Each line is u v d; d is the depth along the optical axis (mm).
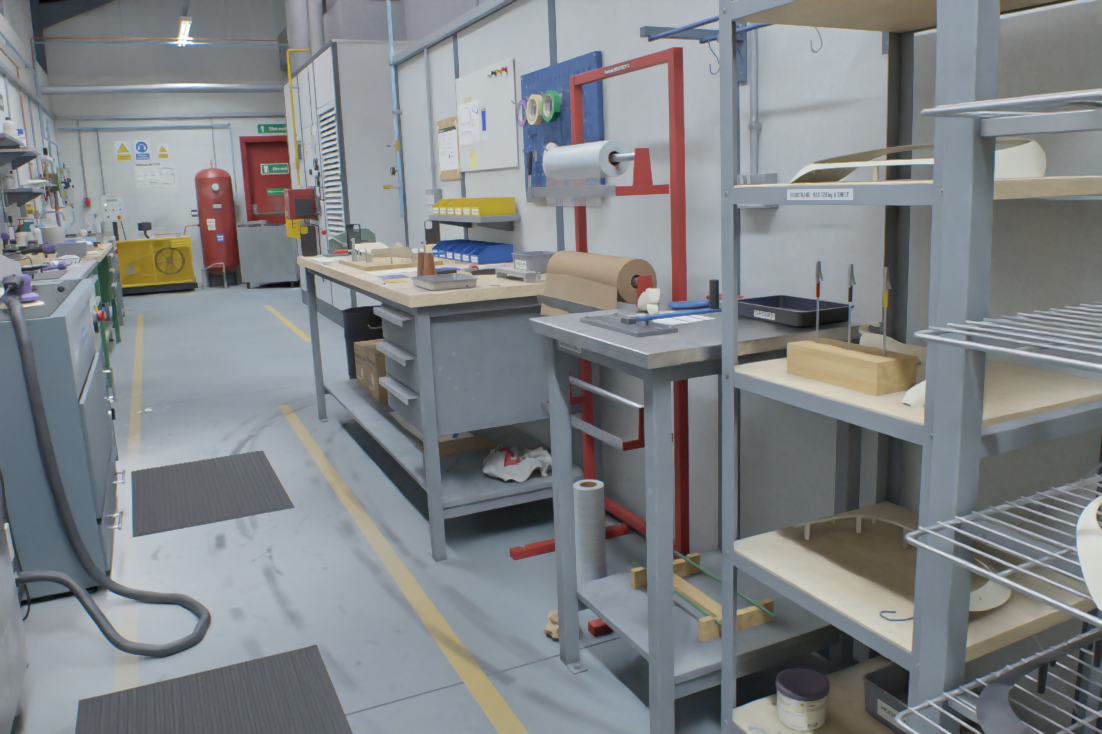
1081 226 1444
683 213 2261
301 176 9148
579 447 3377
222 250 12073
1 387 2489
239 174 12530
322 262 4062
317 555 2951
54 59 11378
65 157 11522
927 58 1690
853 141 1898
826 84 1950
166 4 11861
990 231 963
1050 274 1508
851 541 1693
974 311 971
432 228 4477
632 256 2835
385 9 8161
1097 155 1402
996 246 1602
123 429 4702
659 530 1706
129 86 9715
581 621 2434
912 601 1441
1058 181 1217
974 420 1000
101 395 3319
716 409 2503
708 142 2385
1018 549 947
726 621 1732
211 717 2018
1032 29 1478
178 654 2322
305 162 8833
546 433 3657
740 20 1527
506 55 3572
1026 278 1552
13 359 2492
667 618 1750
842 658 1995
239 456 4099
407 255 3697
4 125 6538
